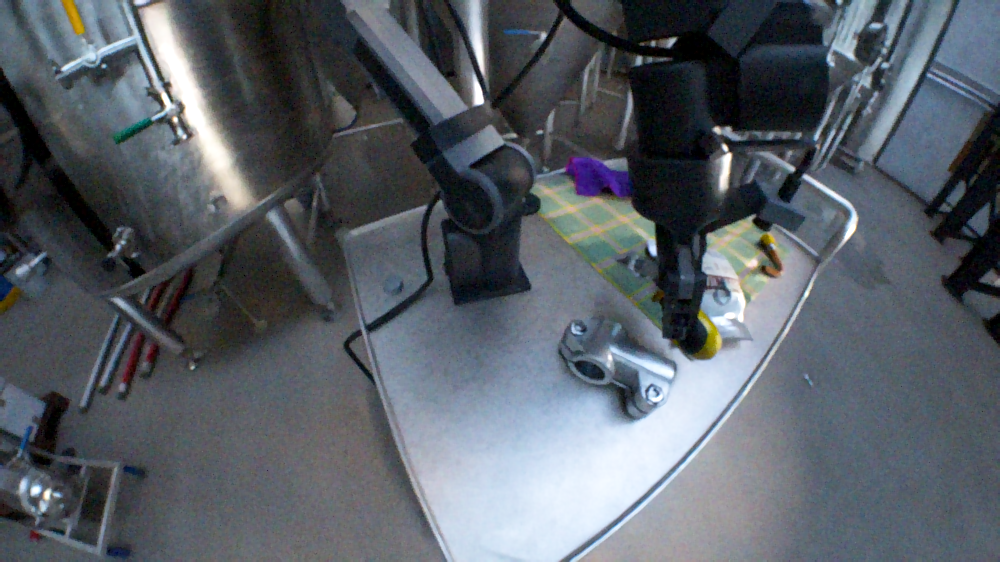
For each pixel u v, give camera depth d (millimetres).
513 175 244
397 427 220
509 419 235
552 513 181
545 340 290
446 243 274
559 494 191
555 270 361
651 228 429
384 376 259
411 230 417
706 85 114
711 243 410
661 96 127
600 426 229
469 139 228
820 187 375
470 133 226
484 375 263
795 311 299
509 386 256
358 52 194
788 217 140
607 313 314
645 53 135
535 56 199
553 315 312
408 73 198
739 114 113
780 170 440
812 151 114
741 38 87
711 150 124
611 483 195
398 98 212
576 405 243
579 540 166
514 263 315
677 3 92
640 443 216
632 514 169
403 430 225
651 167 153
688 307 172
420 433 224
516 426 230
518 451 216
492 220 239
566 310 317
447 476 200
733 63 100
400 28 200
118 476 507
